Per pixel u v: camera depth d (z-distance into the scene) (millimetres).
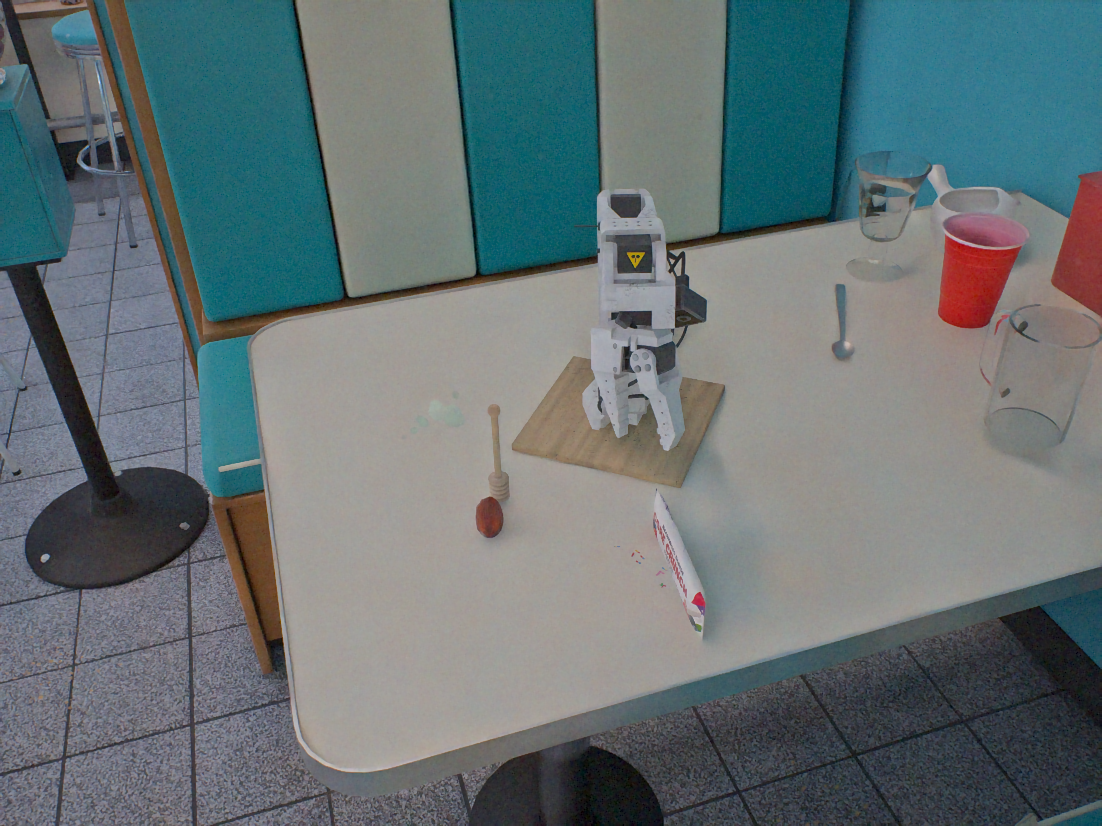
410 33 1621
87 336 2736
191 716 1686
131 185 3615
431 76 1664
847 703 1664
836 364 1150
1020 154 1530
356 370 1171
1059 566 875
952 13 1612
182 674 1758
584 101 1763
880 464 999
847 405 1083
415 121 1691
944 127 1686
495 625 840
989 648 1750
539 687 785
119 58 1606
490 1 1634
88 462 1959
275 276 1748
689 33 1761
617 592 866
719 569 885
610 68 1749
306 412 1104
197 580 1949
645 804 1515
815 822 1489
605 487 983
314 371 1172
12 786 1584
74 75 3604
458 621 845
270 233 1709
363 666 808
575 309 1273
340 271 1792
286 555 917
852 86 1918
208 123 1595
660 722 1645
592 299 1293
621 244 803
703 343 1196
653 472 986
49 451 2309
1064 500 946
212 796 1558
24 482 2218
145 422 2393
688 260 1375
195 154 1611
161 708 1699
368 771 724
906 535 913
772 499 960
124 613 1883
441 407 1103
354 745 746
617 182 1857
